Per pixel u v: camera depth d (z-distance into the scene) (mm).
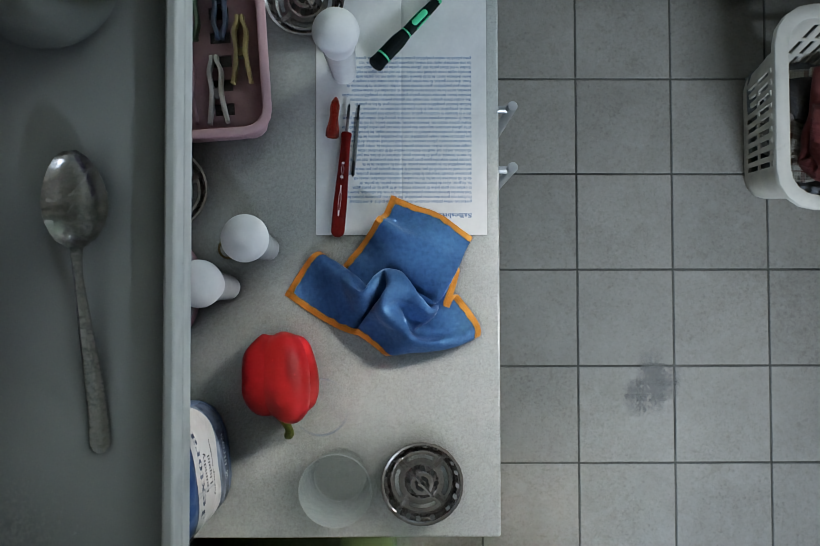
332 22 717
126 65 376
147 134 375
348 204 862
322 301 854
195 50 862
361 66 867
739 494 1712
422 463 853
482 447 855
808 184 1670
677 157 1734
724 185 1733
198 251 859
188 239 381
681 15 1745
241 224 713
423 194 863
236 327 857
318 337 857
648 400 1717
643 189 1731
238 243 711
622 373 1718
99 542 369
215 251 859
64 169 368
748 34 1744
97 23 365
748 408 1718
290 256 860
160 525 369
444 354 858
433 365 857
